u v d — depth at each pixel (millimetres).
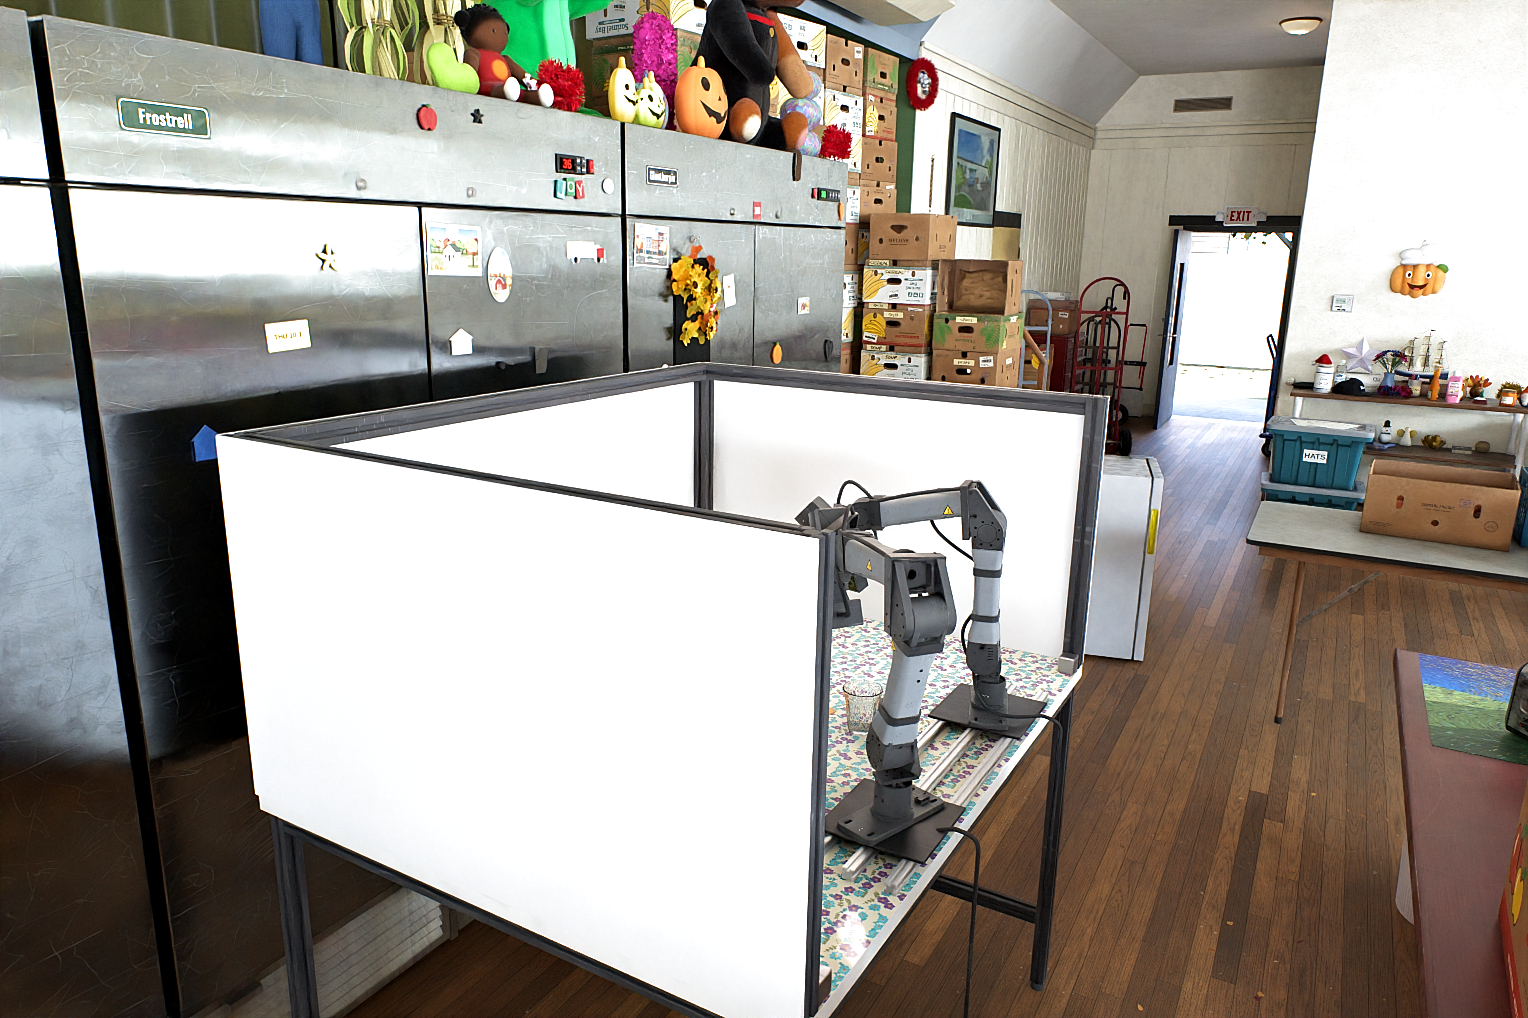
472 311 2292
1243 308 16581
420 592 1455
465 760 1479
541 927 1476
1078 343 9412
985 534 1984
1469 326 6789
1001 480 2424
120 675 1759
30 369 1535
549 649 1348
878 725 1651
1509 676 2633
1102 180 11574
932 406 2474
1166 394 11124
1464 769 2150
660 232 2861
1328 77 6889
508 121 2310
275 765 1730
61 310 1562
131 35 1596
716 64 3279
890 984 2610
